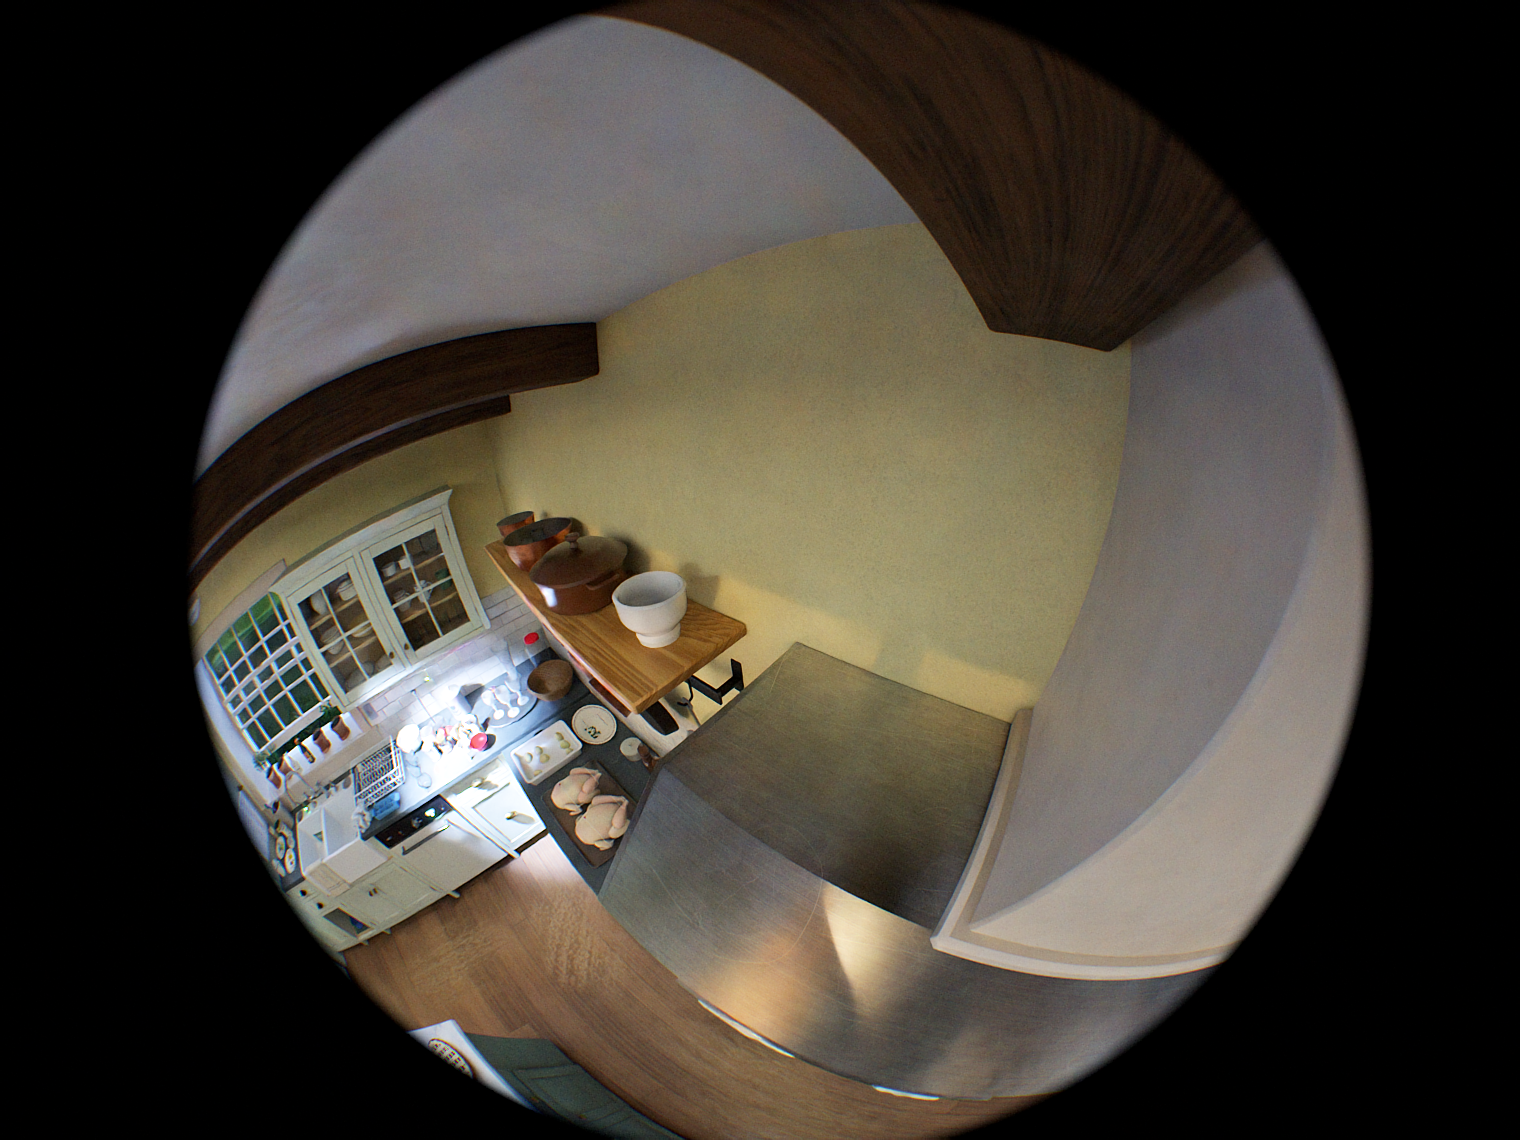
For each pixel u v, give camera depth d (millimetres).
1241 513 57
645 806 374
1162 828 63
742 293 402
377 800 816
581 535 1019
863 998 179
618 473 749
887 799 342
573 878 1477
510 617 1905
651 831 356
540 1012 540
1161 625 121
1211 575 79
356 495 938
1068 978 98
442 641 1313
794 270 349
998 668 400
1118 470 240
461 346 399
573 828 1100
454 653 1600
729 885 294
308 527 691
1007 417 294
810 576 533
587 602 683
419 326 258
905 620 462
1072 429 257
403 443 784
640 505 739
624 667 562
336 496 826
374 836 651
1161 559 135
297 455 179
